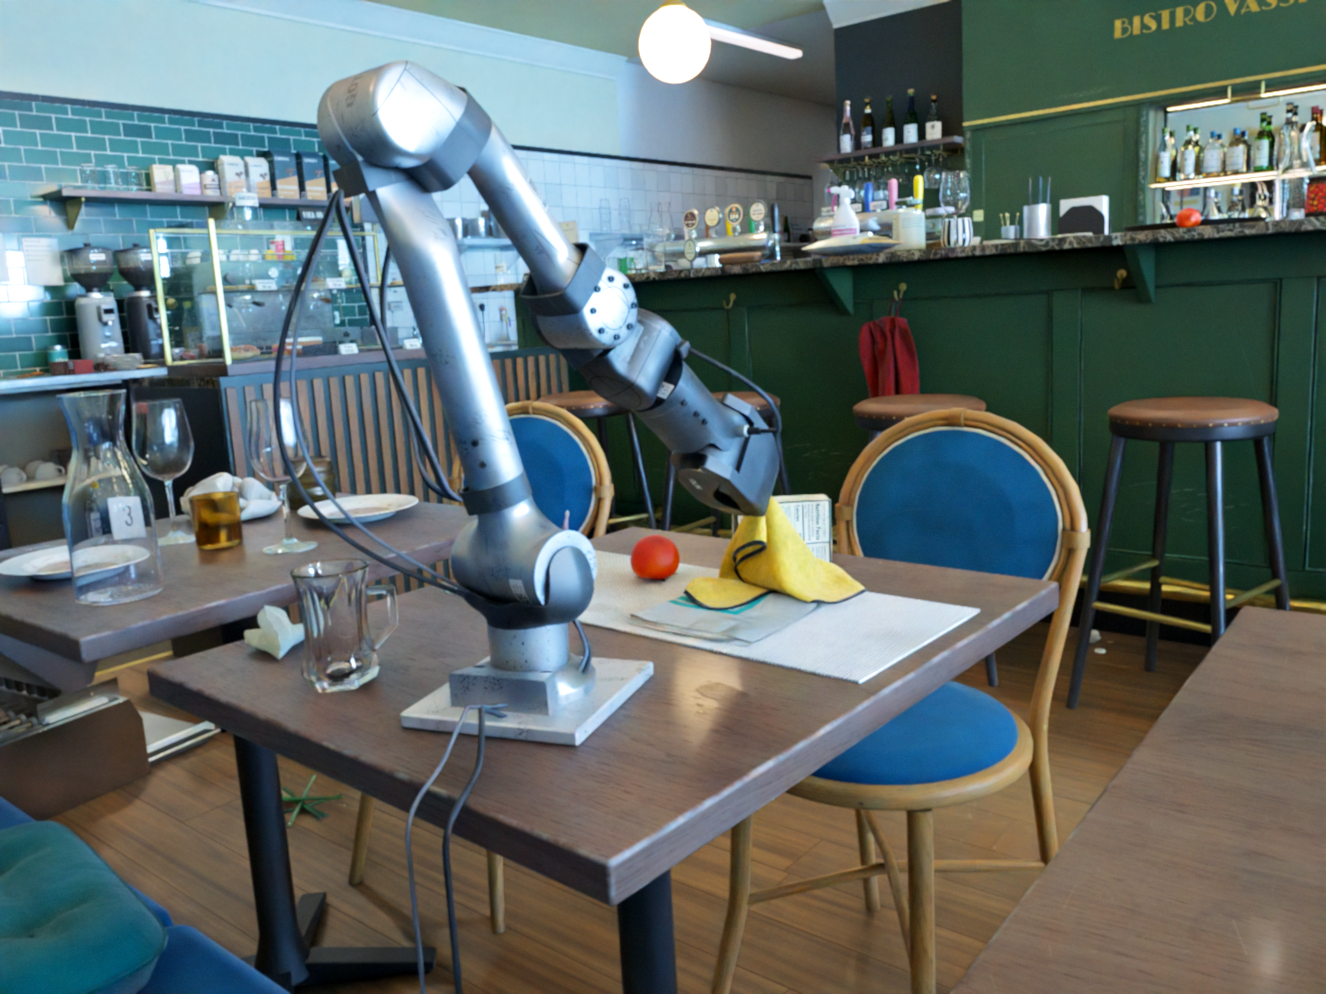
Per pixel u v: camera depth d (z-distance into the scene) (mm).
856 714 814
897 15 6192
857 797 1281
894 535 1621
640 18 6510
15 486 4206
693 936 1775
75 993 892
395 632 1079
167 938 973
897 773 1291
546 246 822
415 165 725
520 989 1662
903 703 872
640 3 6185
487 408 784
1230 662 865
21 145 4667
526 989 1661
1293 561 2833
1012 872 1913
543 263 830
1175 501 3004
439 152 723
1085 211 3175
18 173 4665
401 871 2037
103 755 2448
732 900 1509
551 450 2072
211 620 1236
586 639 862
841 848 2029
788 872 1955
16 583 1391
